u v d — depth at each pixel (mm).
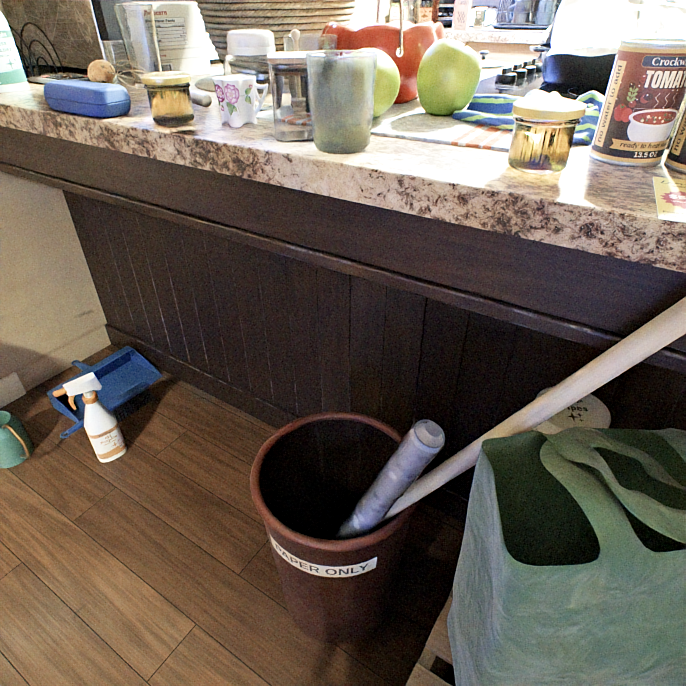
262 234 708
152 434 1469
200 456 1396
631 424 845
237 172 633
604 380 472
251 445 1429
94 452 1412
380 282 619
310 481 1047
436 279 580
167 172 757
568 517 555
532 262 505
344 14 953
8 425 1291
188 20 1096
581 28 910
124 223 1418
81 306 1705
